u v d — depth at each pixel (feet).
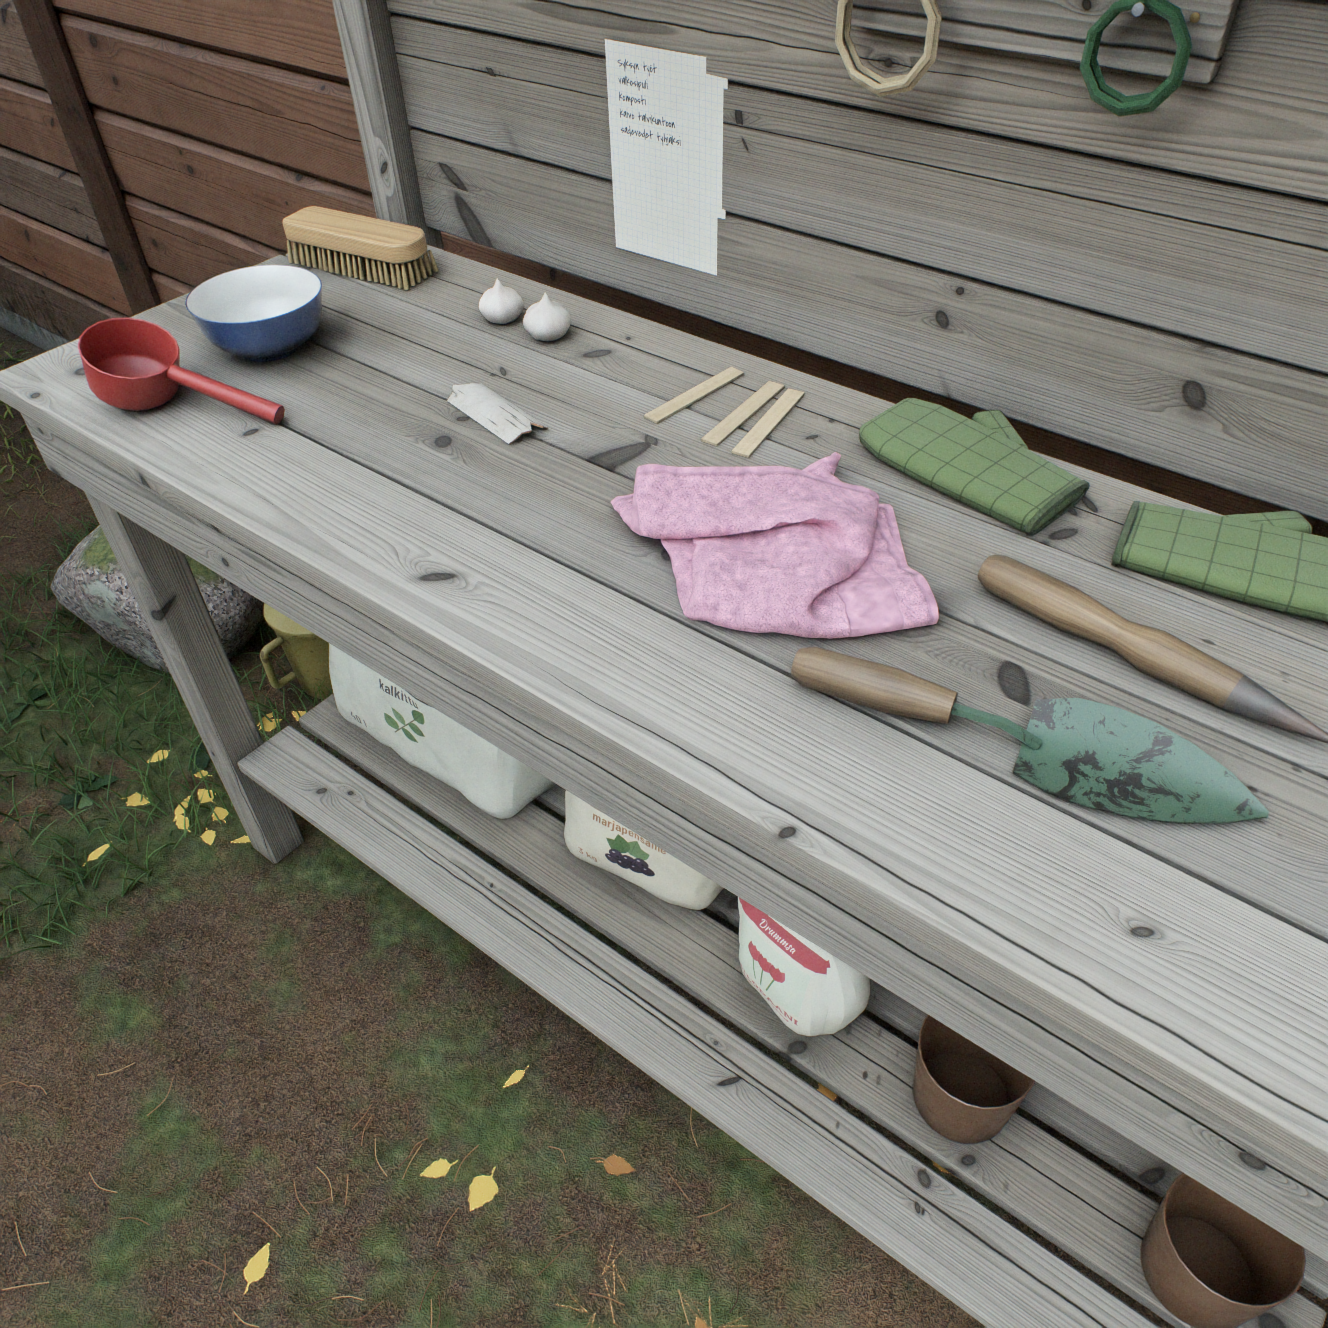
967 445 3.180
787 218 3.511
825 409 3.499
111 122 6.913
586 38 3.597
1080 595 2.633
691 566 2.797
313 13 5.209
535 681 2.607
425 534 3.046
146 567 4.254
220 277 3.844
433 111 4.227
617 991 4.167
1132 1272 3.423
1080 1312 3.343
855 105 3.160
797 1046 3.993
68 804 5.899
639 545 2.989
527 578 2.894
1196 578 2.765
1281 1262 3.237
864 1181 3.638
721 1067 3.937
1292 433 2.916
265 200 6.334
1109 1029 1.952
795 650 2.669
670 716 2.514
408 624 2.797
